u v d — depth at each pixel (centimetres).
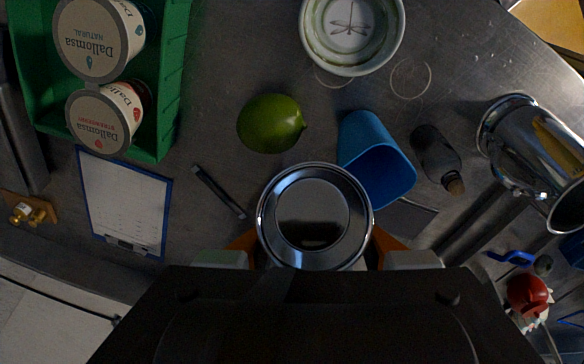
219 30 23.3
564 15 72.9
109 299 53.9
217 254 8.9
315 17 21.4
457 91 25.6
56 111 27.9
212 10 22.0
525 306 45.0
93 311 50.5
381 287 6.3
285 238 14.7
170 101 25.8
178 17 20.2
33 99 24.1
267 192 10.6
